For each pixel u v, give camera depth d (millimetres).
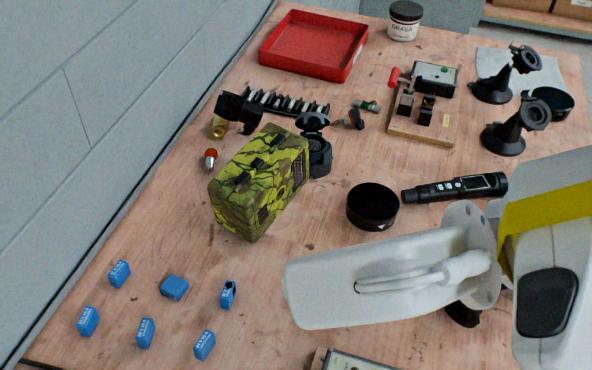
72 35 574
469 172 858
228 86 1001
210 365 607
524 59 917
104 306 656
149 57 749
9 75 499
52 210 616
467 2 2553
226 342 628
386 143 901
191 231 747
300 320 246
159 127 834
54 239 634
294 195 774
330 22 1151
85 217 689
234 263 710
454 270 207
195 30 875
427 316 665
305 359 617
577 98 1020
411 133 905
